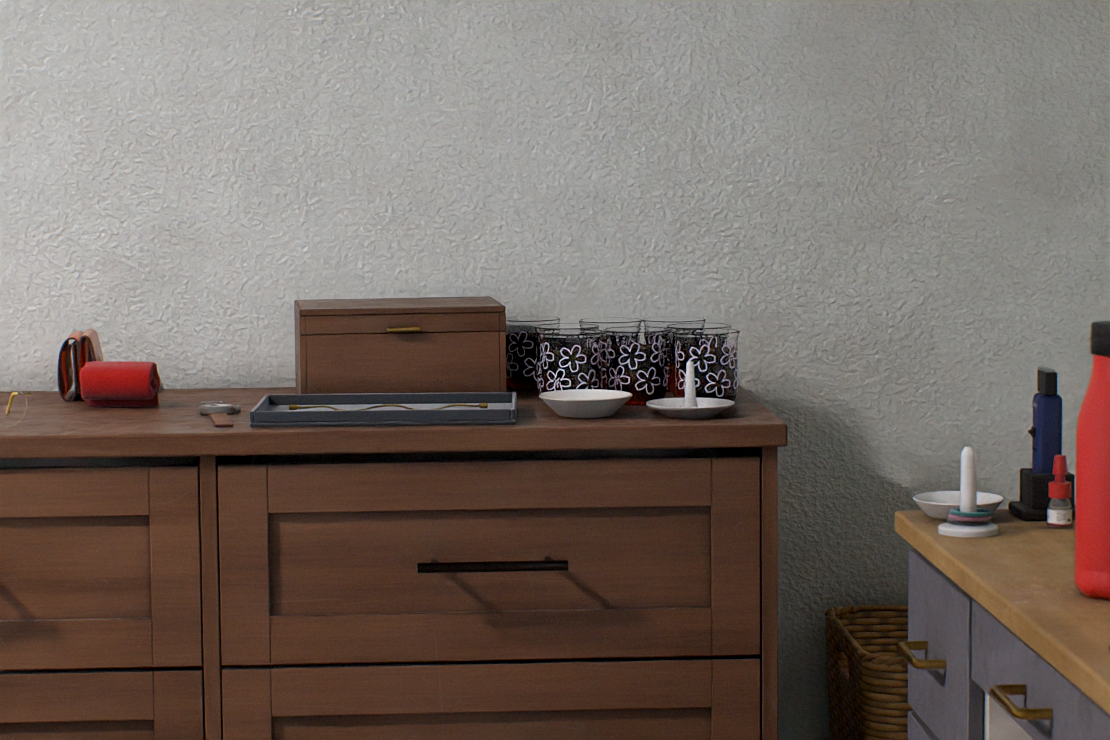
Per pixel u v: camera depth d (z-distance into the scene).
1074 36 3.561
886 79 3.552
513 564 3.064
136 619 3.090
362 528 3.102
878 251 3.573
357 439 3.072
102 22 3.488
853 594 3.616
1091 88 3.569
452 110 3.524
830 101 3.551
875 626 3.592
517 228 3.544
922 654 3.019
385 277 3.540
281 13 3.500
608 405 3.153
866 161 3.561
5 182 3.500
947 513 3.014
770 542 3.122
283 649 3.102
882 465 3.601
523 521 3.112
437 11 3.511
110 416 3.230
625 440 3.089
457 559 3.112
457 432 3.077
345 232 3.531
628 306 3.562
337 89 3.513
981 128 3.565
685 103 3.540
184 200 3.516
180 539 3.083
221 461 3.178
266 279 3.531
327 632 3.103
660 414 3.201
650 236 3.554
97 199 3.509
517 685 3.122
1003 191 3.575
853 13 3.541
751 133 3.549
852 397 3.590
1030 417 3.606
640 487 3.108
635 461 3.105
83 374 3.296
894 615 3.593
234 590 3.092
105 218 3.512
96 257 3.516
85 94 3.496
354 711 3.114
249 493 3.083
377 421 3.114
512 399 3.213
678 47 3.533
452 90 3.522
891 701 3.258
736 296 3.568
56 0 3.482
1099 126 3.574
